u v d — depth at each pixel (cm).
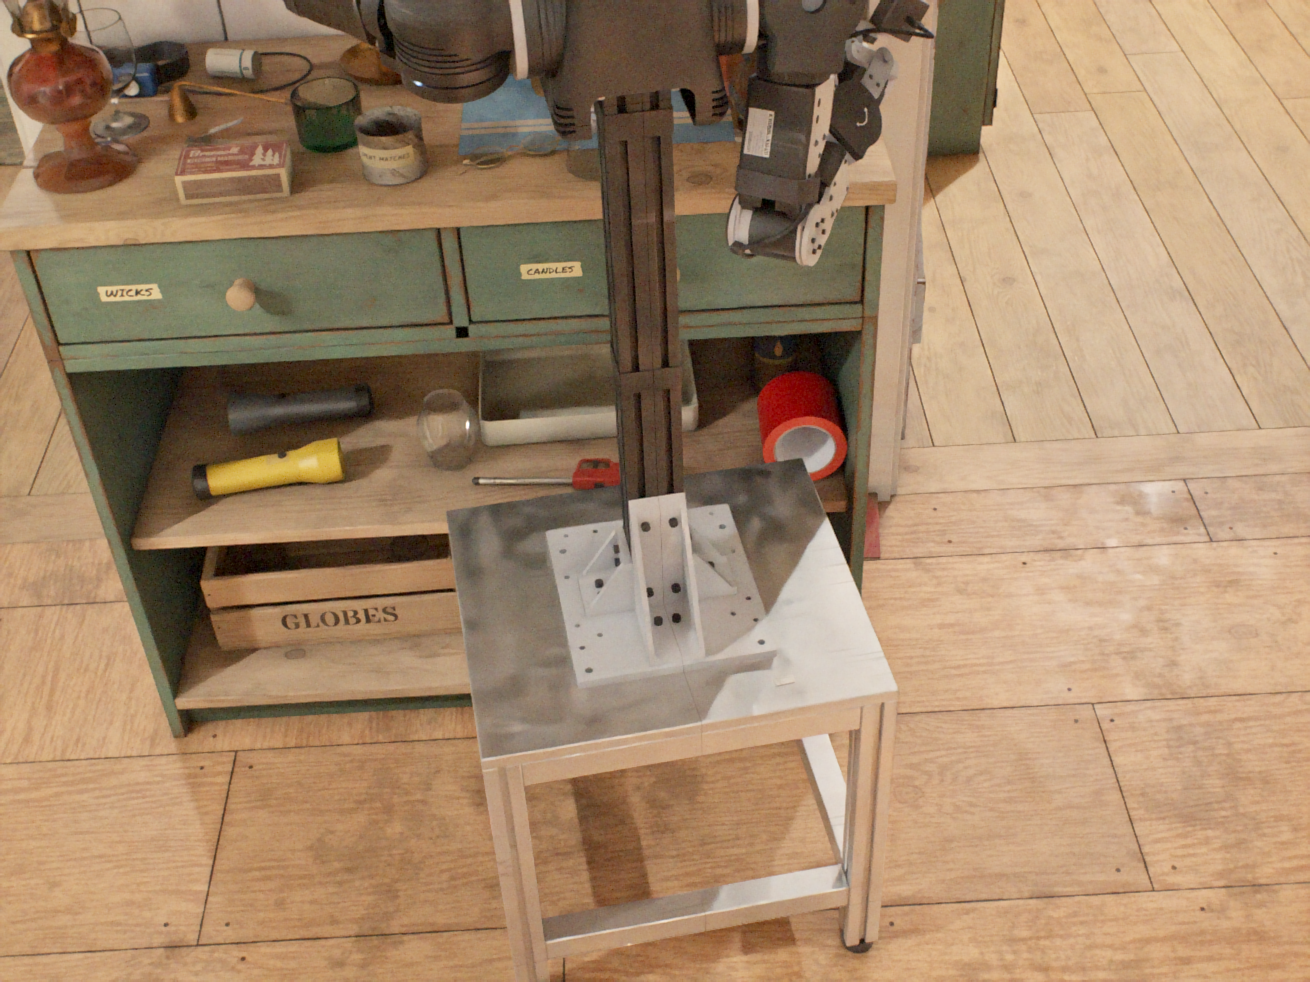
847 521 219.4
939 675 240.2
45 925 212.3
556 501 200.1
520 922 187.7
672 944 206.7
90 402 202.5
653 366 163.0
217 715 237.6
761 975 202.9
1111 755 227.6
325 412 230.0
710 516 195.5
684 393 234.2
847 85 157.4
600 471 218.6
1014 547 260.7
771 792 224.7
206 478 217.6
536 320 192.7
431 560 230.5
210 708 236.6
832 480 218.8
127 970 206.6
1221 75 381.4
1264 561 256.2
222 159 183.1
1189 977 200.5
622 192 151.1
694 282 190.0
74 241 181.8
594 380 237.3
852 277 190.4
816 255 154.7
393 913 211.8
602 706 174.2
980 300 314.1
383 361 243.3
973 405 289.2
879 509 268.8
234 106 200.7
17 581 262.9
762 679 176.4
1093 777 224.7
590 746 170.9
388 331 192.5
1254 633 244.4
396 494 219.8
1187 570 255.2
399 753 232.4
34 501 278.0
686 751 174.6
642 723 172.2
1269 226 330.7
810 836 218.8
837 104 156.0
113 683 244.9
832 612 183.8
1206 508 266.2
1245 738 229.1
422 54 136.9
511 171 186.0
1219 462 274.8
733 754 230.1
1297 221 331.7
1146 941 204.6
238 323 190.9
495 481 219.1
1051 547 260.4
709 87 141.6
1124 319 307.6
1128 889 210.6
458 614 236.5
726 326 194.1
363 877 216.3
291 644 238.0
